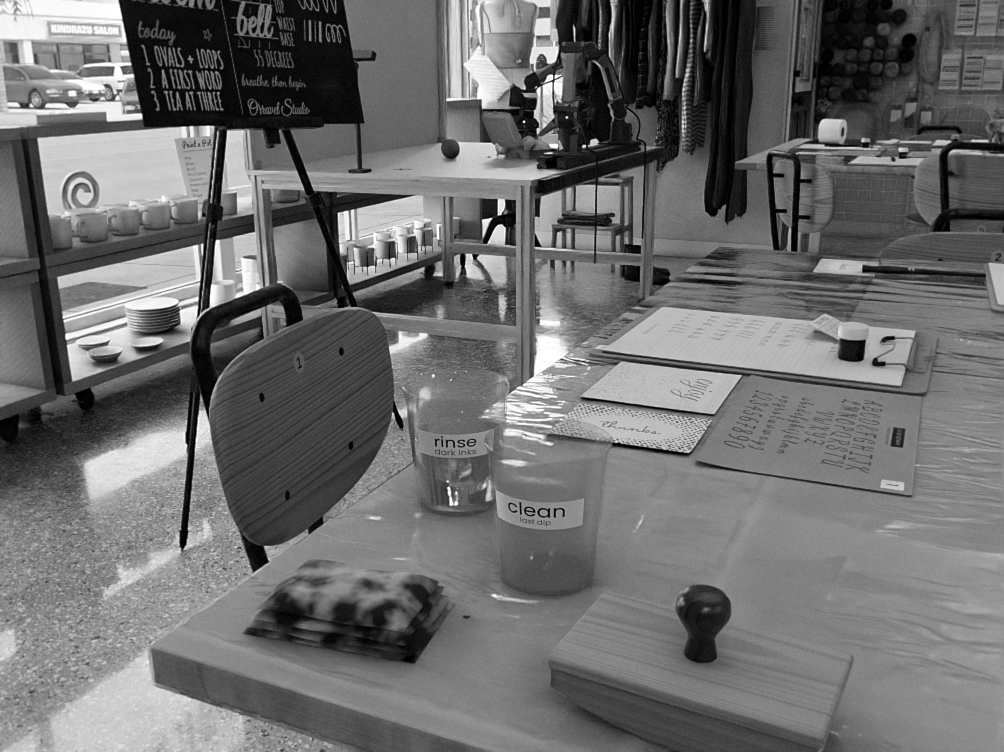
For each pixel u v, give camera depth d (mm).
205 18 2262
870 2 6010
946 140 4423
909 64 6021
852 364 1004
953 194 2510
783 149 3897
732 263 1572
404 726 463
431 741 458
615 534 651
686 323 1174
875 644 522
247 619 553
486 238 5826
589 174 3552
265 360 1013
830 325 1114
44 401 2984
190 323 3787
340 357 1163
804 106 6061
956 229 2533
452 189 3270
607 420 862
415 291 4965
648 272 4632
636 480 738
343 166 3662
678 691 433
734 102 5004
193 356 994
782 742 414
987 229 2475
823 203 2966
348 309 1180
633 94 5389
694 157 5644
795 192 2999
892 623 542
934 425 845
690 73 5037
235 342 4045
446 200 4965
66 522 2415
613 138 4113
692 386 950
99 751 1588
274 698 496
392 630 515
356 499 2534
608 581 591
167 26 2162
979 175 2445
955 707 469
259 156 3631
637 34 5117
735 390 944
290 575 562
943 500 697
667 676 444
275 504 1015
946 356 1049
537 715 468
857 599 567
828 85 6325
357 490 2589
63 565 2201
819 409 884
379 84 4338
